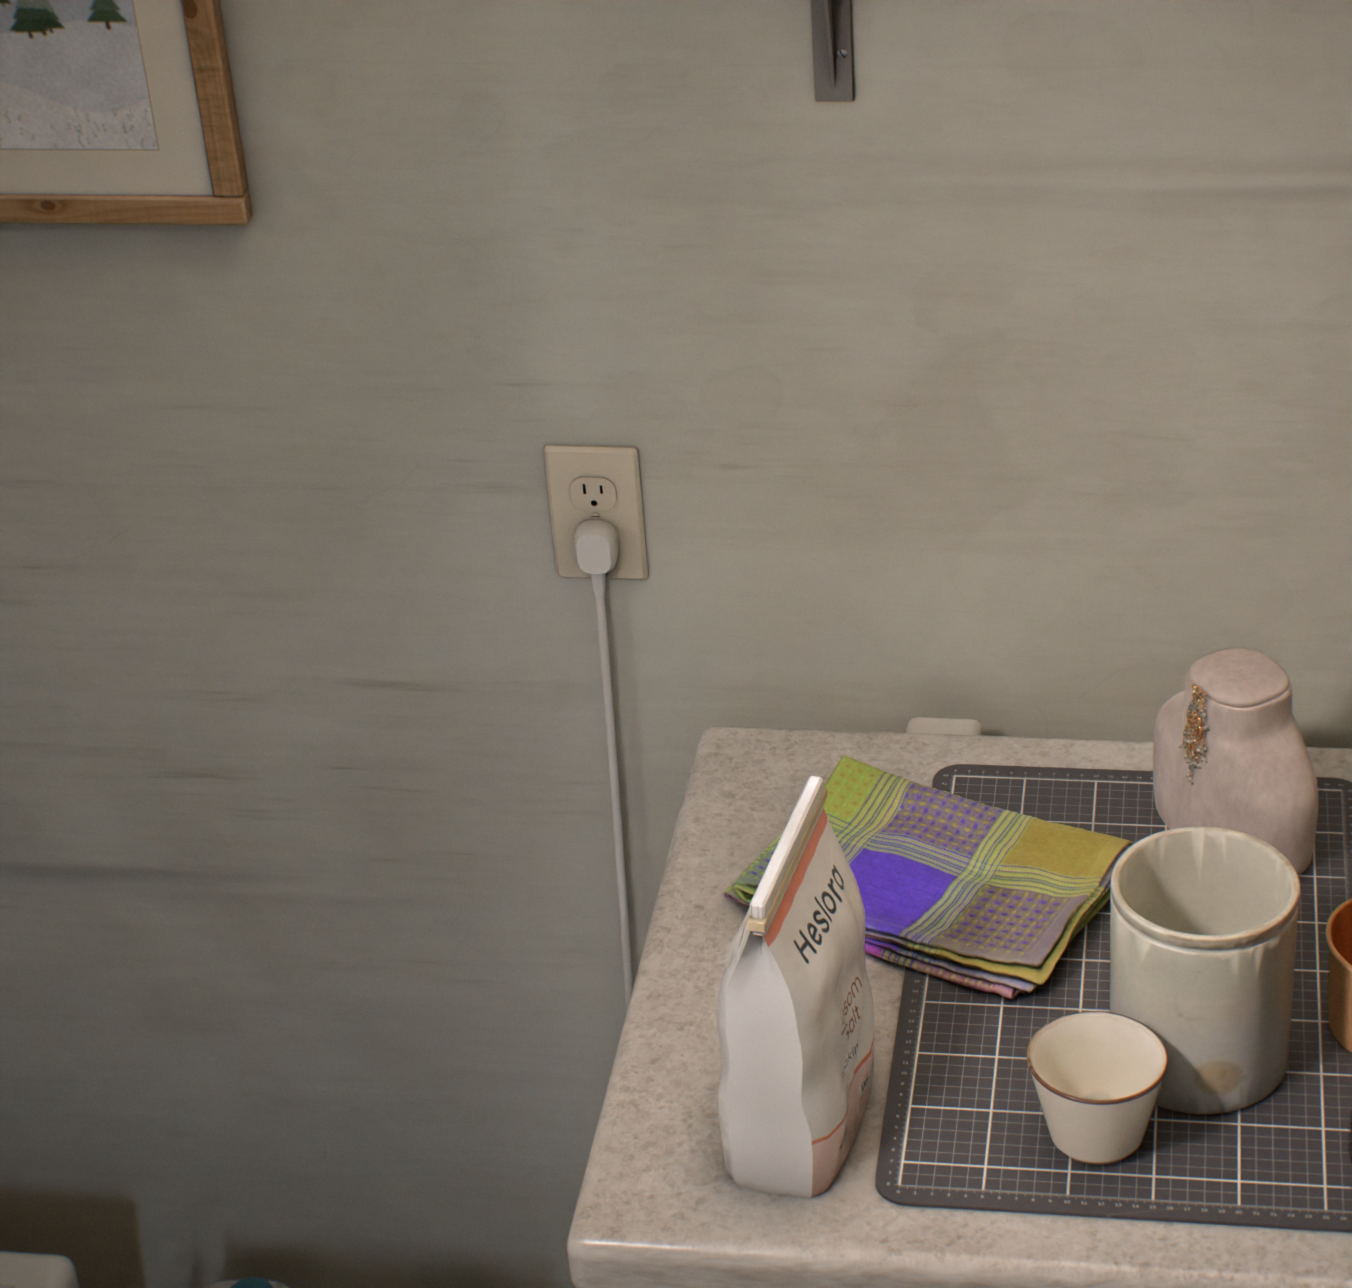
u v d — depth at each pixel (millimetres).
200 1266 2751
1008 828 2070
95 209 2147
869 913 2003
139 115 2104
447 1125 2608
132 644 2375
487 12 2038
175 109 2098
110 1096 2650
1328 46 1963
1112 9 1972
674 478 2217
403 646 2337
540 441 2217
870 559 2230
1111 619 2227
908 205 2070
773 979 1719
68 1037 2619
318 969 2532
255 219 2152
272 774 2425
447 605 2310
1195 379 2109
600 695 2334
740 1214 1794
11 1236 2767
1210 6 1961
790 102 2041
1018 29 1989
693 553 2250
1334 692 2233
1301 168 2012
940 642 2261
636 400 2186
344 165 2118
